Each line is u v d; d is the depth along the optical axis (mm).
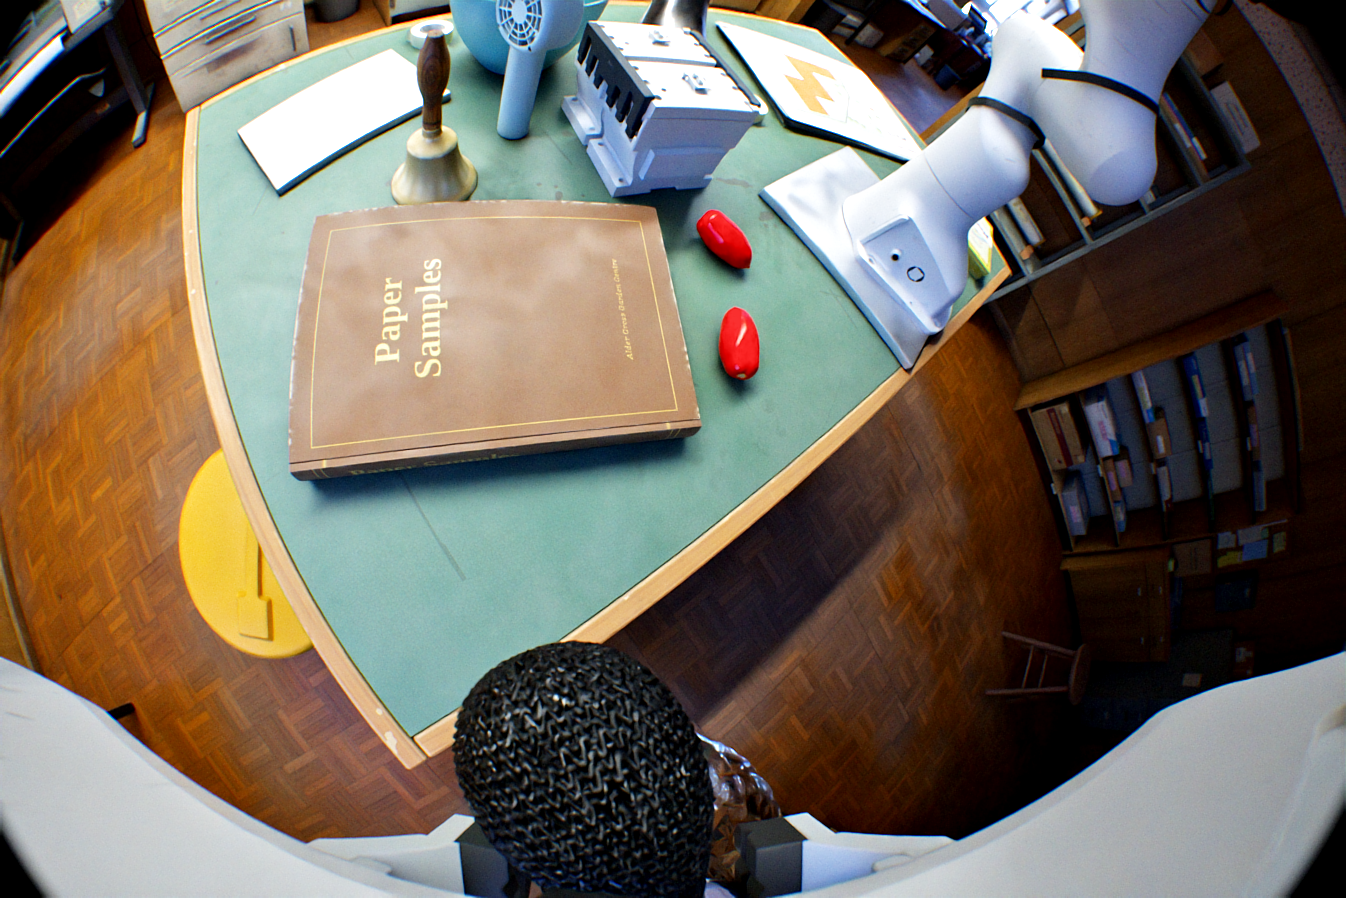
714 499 367
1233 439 1027
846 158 558
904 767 1295
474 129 353
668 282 354
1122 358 1482
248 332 244
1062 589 2042
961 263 450
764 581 1225
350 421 243
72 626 361
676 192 426
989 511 1758
